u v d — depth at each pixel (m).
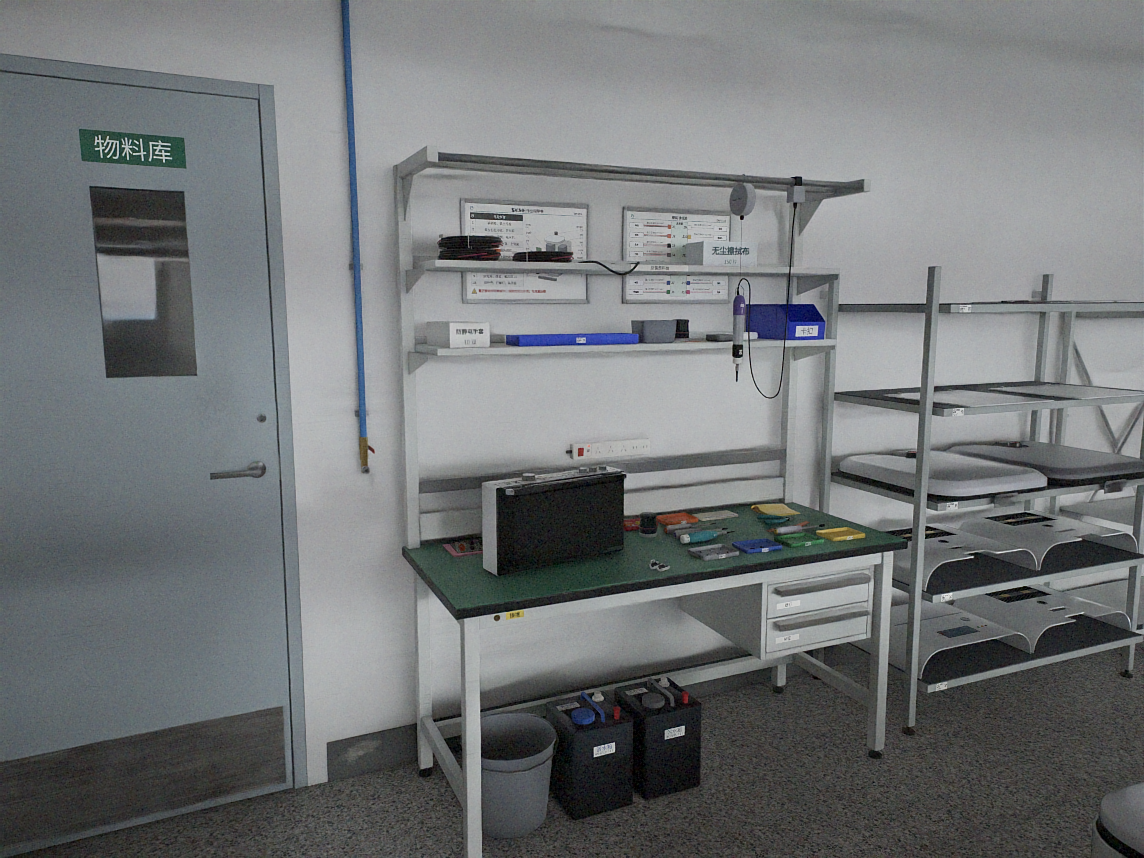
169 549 2.398
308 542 2.555
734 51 2.945
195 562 2.431
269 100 2.355
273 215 2.396
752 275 2.960
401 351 2.510
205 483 2.414
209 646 2.477
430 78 2.528
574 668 3.001
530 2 2.624
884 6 3.184
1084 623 3.479
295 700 2.602
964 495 2.833
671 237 2.933
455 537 2.749
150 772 2.456
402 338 2.497
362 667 2.676
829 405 3.234
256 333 2.418
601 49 2.740
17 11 2.104
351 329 2.525
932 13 3.282
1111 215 3.856
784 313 3.053
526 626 2.899
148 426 2.335
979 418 3.684
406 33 2.483
